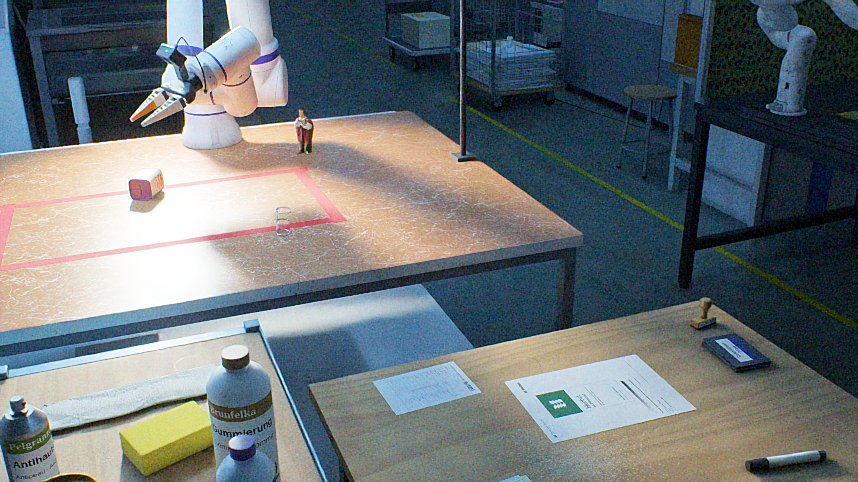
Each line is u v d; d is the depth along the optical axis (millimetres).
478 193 2393
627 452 1477
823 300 3696
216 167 2643
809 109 3384
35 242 2119
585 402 1617
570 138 5985
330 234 2137
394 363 2844
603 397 1631
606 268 4026
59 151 2824
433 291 3833
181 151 2802
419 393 1654
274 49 2730
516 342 1828
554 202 4837
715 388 1655
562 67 6658
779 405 1599
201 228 2187
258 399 1186
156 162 2698
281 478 1305
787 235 4353
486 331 3492
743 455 1465
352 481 1437
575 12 6948
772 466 1428
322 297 1937
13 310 1787
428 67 8239
